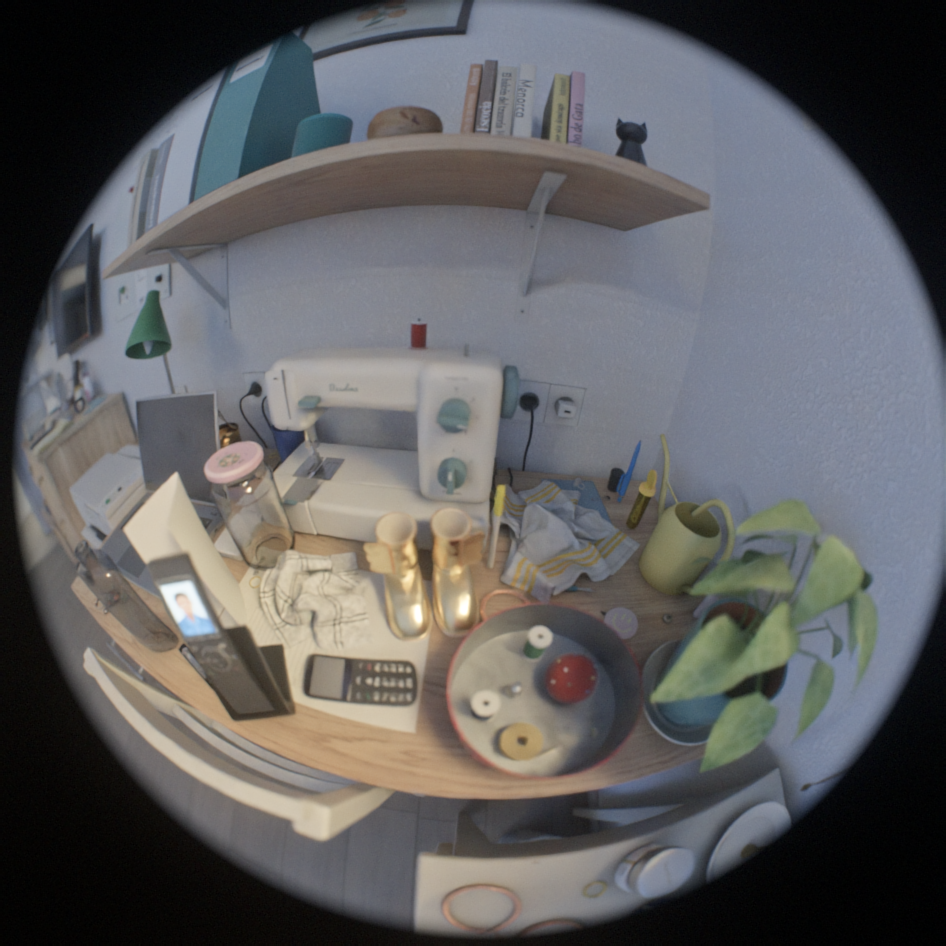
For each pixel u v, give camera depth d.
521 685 0.271
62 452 0.278
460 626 0.339
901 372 0.090
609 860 0.092
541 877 0.086
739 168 0.237
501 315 0.517
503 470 0.661
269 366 0.561
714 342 0.446
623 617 0.368
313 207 0.333
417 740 0.226
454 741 0.230
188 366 0.542
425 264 0.467
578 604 0.392
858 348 0.149
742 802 0.099
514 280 0.482
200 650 0.160
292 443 0.544
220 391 0.587
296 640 0.292
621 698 0.255
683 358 0.536
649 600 0.396
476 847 0.161
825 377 0.212
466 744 0.196
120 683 0.091
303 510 0.411
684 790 0.253
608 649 0.297
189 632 0.156
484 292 0.495
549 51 0.187
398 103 0.275
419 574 0.372
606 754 0.184
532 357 0.558
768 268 0.273
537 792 0.182
